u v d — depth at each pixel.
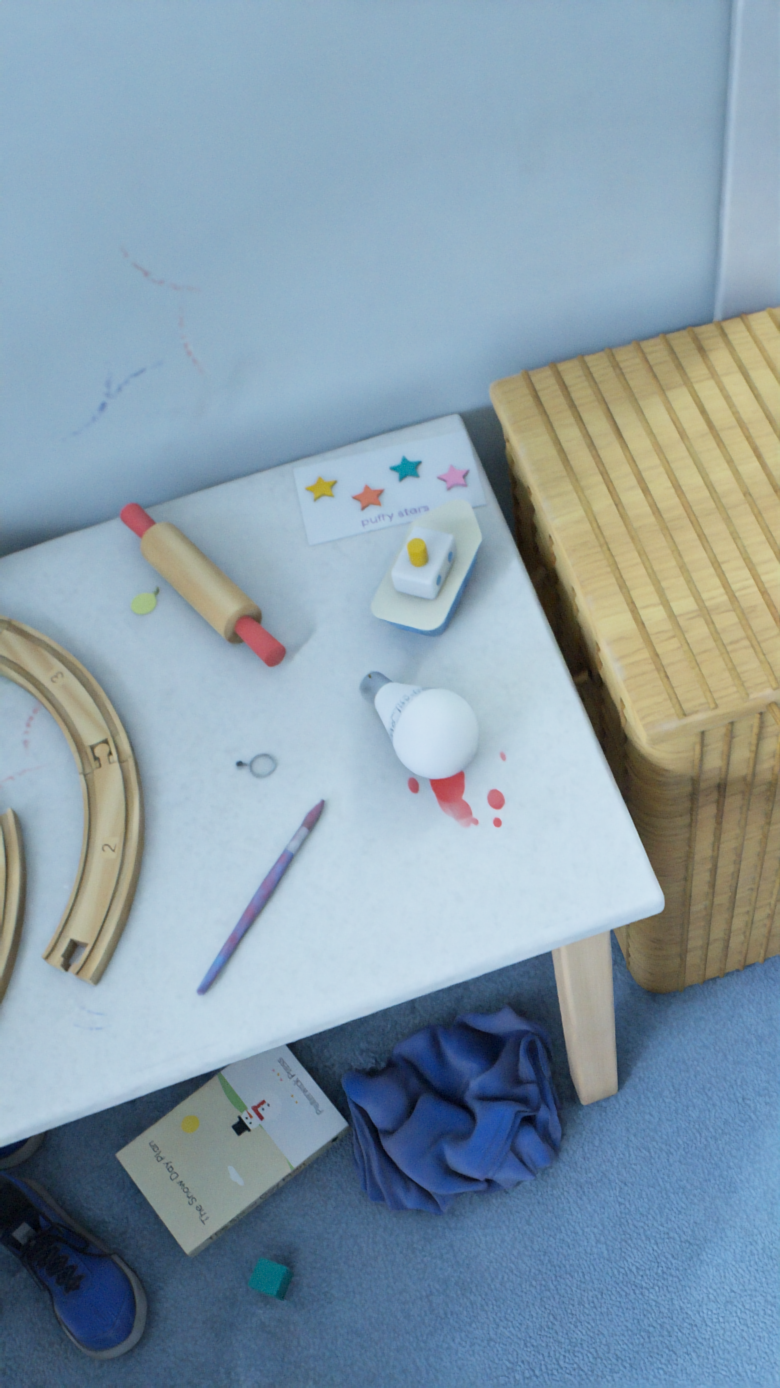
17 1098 0.822
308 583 0.958
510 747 0.914
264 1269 1.221
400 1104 1.246
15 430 0.894
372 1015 1.339
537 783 0.905
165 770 0.903
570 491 0.949
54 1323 1.228
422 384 1.006
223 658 0.934
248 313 0.887
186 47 0.701
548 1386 1.223
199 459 0.987
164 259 0.823
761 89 0.854
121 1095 0.830
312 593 0.955
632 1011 1.347
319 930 0.865
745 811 1.045
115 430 0.931
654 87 0.840
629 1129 1.306
